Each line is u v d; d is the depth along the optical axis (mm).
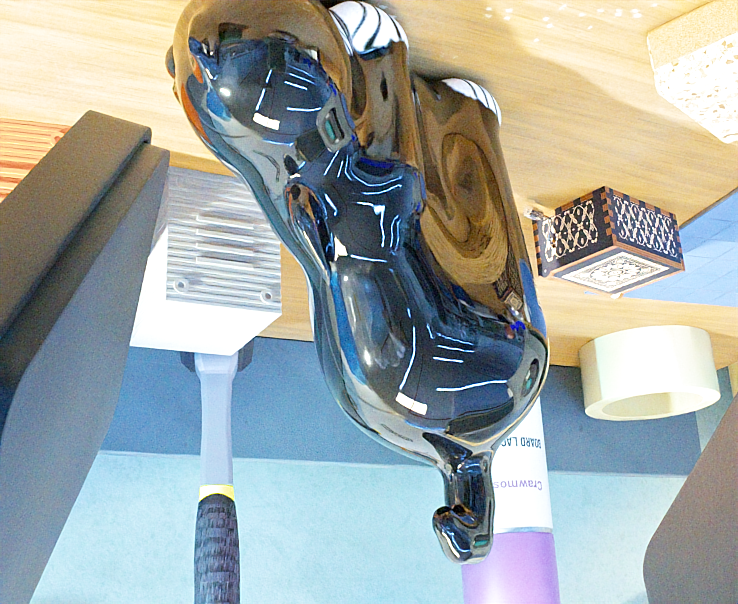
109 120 79
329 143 331
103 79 400
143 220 78
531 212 520
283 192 340
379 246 348
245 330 493
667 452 849
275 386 711
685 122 456
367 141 344
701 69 364
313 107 317
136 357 673
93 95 411
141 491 694
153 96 415
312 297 367
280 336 723
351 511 759
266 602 706
